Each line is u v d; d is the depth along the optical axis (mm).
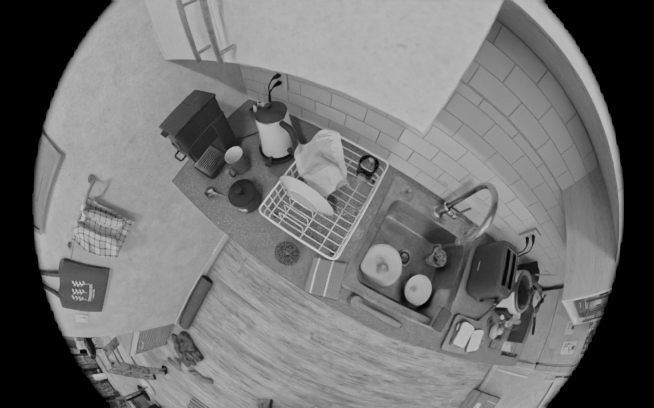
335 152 713
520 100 224
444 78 137
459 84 328
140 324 622
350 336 1284
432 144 556
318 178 622
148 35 185
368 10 111
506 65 188
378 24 122
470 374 1048
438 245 773
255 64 251
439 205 687
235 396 936
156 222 679
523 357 376
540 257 489
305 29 161
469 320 539
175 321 1072
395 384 1096
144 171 508
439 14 79
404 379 1114
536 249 490
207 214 651
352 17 126
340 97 611
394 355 1220
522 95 210
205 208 659
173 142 493
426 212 712
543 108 176
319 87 614
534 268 496
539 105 182
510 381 557
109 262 389
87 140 173
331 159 693
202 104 451
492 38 161
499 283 438
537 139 249
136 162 449
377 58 161
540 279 566
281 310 1330
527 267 548
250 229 646
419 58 134
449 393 976
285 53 209
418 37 114
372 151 777
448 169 596
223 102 744
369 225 681
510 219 531
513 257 489
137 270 597
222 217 652
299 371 1137
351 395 1054
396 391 1061
